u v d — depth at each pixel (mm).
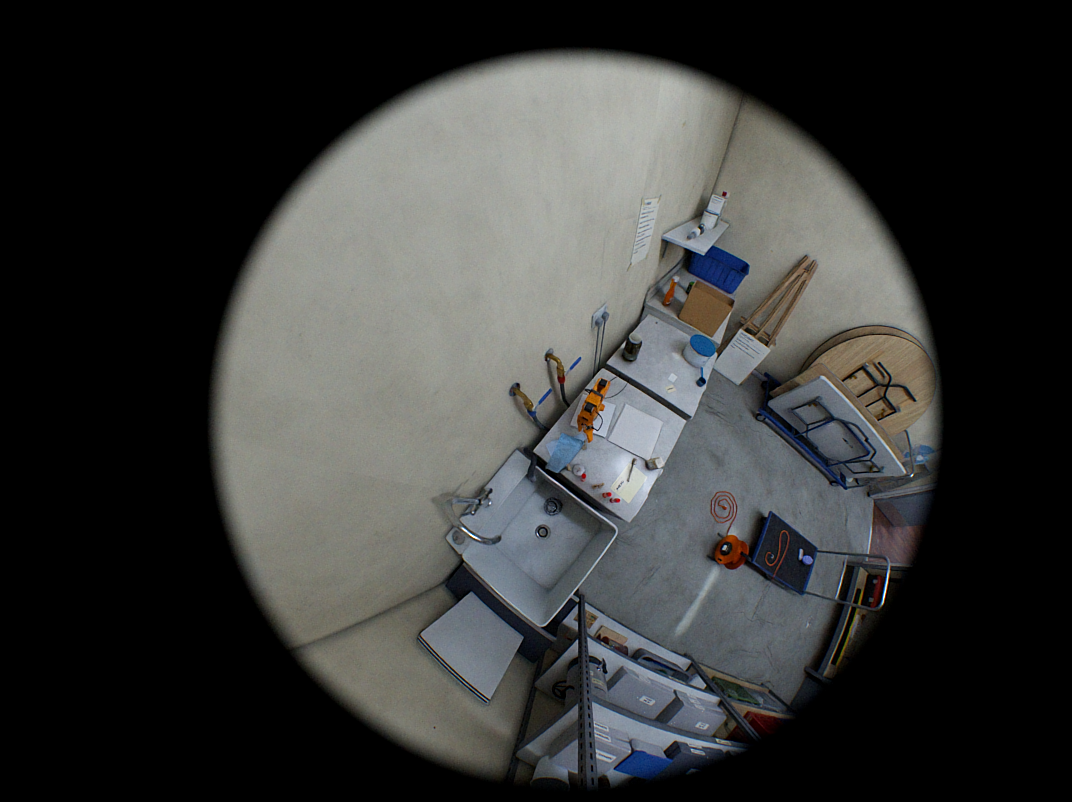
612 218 474
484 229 253
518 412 751
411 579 650
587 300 681
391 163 92
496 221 257
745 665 873
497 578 745
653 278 1141
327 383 180
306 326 125
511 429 779
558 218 347
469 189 185
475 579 1031
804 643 816
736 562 1155
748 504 1520
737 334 1707
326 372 173
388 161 88
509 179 213
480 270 303
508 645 774
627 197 447
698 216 1116
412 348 284
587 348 951
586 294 650
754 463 1674
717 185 933
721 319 998
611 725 322
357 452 269
